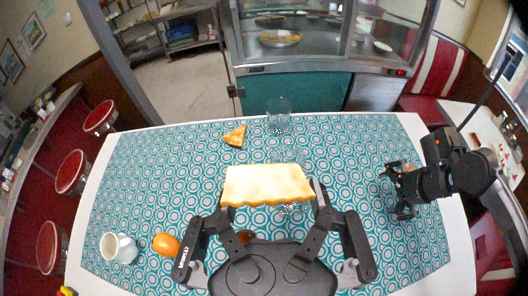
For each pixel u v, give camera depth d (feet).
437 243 0.935
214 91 6.696
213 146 2.028
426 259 0.895
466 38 1.758
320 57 1.972
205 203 1.625
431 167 0.612
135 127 5.328
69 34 2.166
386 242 1.140
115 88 3.888
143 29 8.815
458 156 0.477
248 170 0.475
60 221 2.670
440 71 2.664
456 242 0.830
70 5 1.604
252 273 0.271
